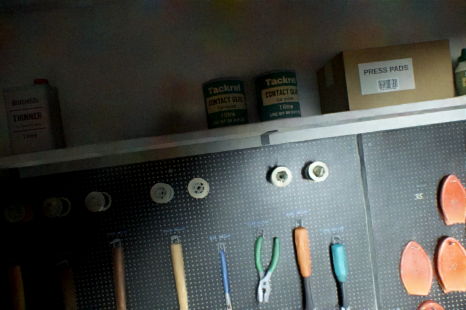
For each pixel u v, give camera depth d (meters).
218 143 0.884
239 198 0.859
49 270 0.850
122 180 0.850
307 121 0.668
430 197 0.872
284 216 0.863
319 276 0.869
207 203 0.857
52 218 0.847
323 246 0.868
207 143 0.883
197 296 0.862
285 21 0.881
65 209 0.821
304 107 0.888
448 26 0.893
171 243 0.857
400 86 0.686
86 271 0.860
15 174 0.838
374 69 0.682
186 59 0.876
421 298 0.878
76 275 0.852
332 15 0.884
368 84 0.681
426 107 0.674
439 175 0.871
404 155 0.868
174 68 0.876
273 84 0.718
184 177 0.854
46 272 0.850
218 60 0.879
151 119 0.878
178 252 0.837
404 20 0.889
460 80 0.755
